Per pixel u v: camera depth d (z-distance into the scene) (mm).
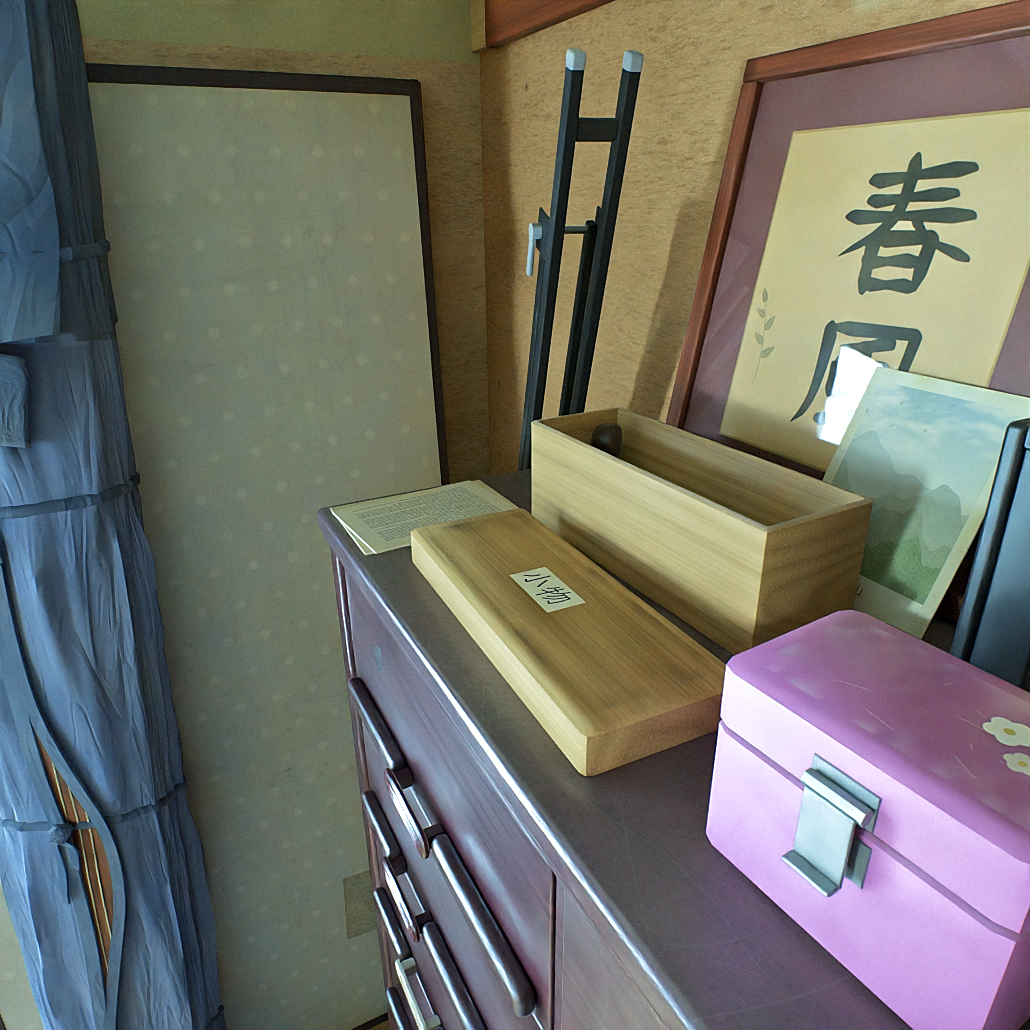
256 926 1345
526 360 1227
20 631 882
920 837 246
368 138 1080
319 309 1113
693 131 791
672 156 827
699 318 746
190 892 1074
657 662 437
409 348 1192
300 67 1065
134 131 947
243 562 1160
